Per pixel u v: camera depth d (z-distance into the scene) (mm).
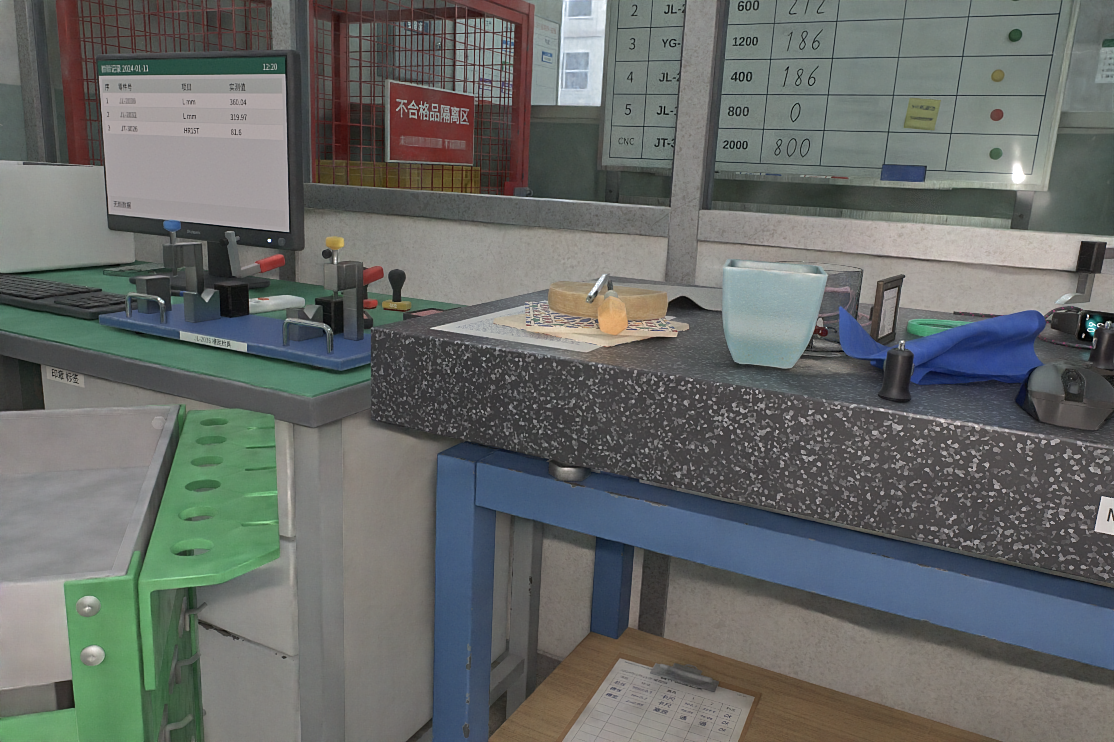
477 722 1001
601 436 771
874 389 711
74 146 2235
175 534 532
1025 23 2081
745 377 732
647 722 1183
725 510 807
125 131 1611
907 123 2242
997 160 2163
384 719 1233
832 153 2344
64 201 1670
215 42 2666
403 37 3311
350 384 960
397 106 2175
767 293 735
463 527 929
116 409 762
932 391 713
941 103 2198
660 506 814
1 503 688
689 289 1188
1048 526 613
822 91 2326
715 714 1208
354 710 1164
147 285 1193
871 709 1243
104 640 470
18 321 1210
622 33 2558
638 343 854
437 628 974
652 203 2642
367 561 1140
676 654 1361
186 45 2577
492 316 965
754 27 2378
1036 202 2170
